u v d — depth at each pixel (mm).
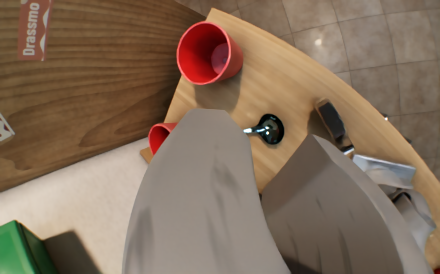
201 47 296
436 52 411
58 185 277
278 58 266
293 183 75
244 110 331
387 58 629
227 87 338
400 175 174
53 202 246
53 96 211
